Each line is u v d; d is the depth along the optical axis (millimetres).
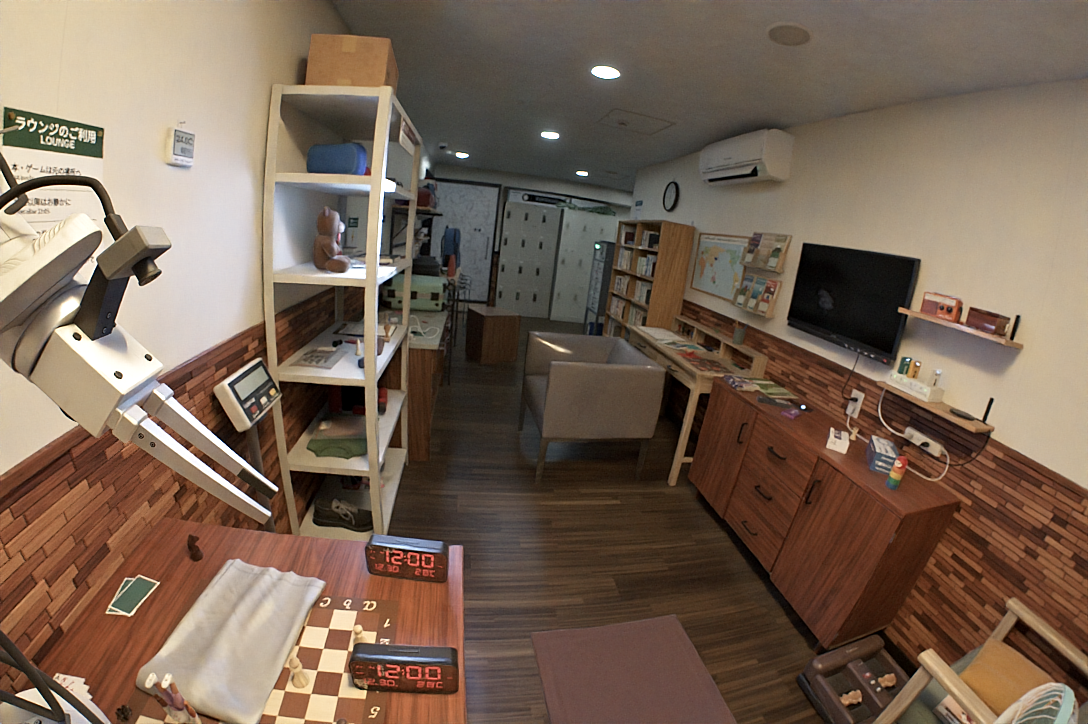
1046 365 878
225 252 974
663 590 1685
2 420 342
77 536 471
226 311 1016
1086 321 748
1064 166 767
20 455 372
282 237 1333
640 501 2338
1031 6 542
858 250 1638
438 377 3458
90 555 495
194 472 217
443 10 1402
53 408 443
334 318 2049
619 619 1515
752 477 1846
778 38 1218
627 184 5883
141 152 582
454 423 2974
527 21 1470
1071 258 785
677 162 3599
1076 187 740
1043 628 715
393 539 736
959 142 1141
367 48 1114
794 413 1770
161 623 493
